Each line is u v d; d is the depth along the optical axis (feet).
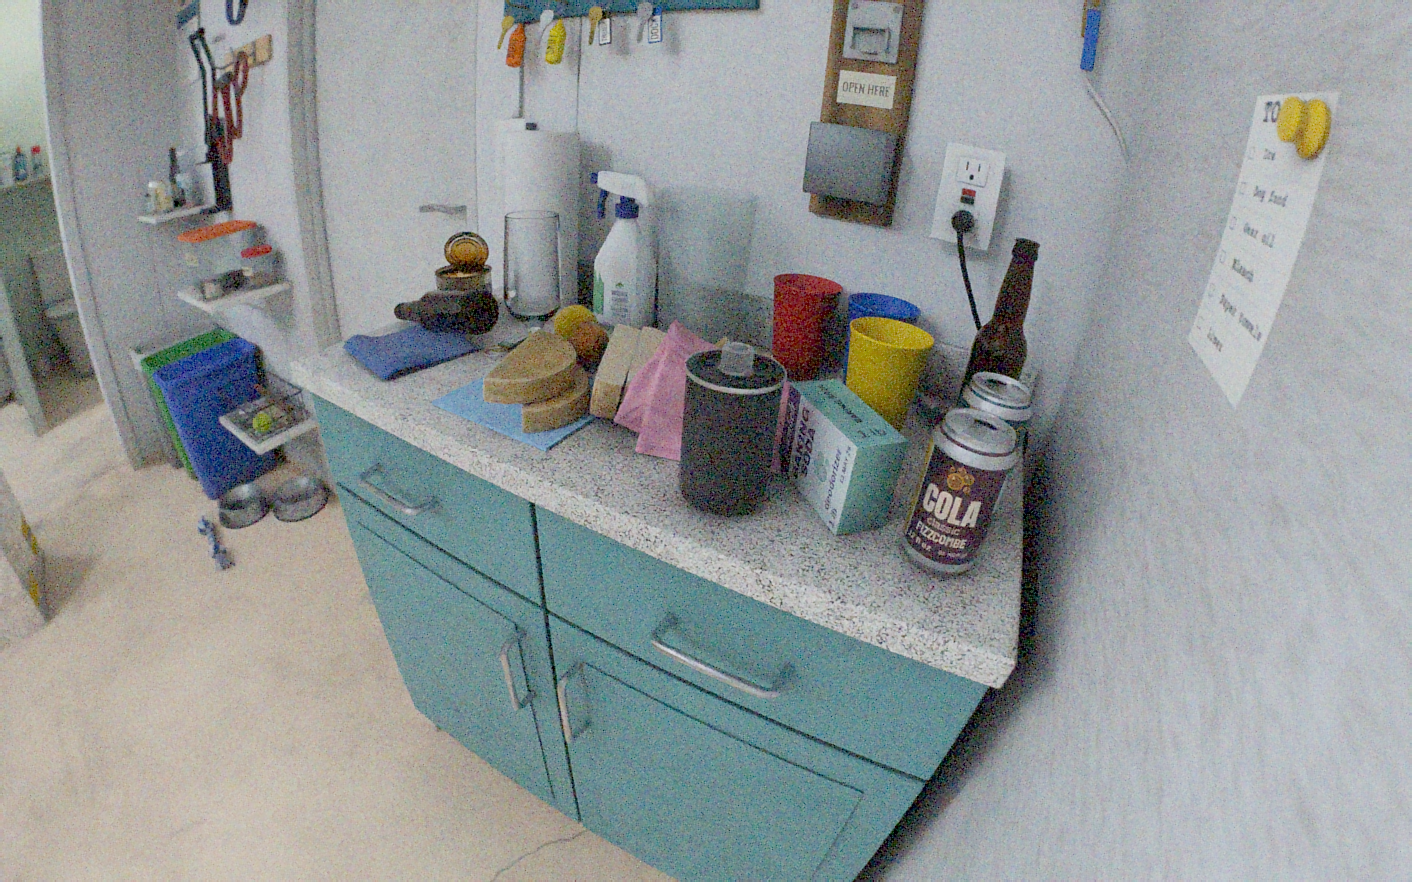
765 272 2.637
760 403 1.388
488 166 3.111
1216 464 0.712
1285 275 0.576
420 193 3.807
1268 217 0.636
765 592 1.424
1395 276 0.335
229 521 5.207
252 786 2.995
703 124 2.463
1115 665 0.864
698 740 1.970
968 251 2.183
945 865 1.311
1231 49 0.767
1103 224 1.882
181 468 5.991
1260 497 0.562
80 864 1.950
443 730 3.440
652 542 1.537
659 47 2.385
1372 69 0.340
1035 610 1.552
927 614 1.301
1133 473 1.088
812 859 2.023
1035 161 1.913
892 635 1.298
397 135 3.690
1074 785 0.816
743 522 1.567
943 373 2.383
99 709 2.999
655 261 2.878
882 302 2.297
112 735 2.869
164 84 4.642
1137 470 1.067
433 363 2.288
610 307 2.749
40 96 6.014
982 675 1.224
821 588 1.363
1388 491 0.319
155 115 4.707
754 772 1.906
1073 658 1.092
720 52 2.280
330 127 4.016
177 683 3.493
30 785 2.184
